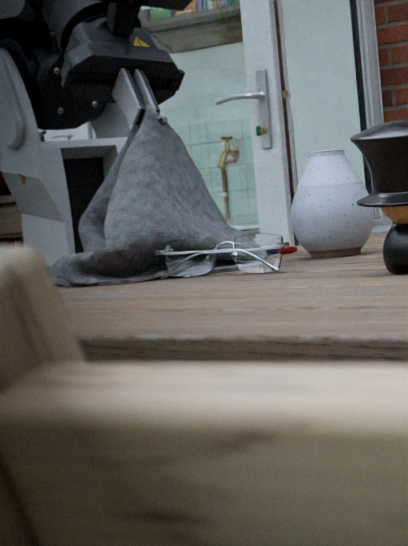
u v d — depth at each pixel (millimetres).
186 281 1255
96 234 1444
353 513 170
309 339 732
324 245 1410
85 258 1300
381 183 1103
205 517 185
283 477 174
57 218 1805
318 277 1158
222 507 182
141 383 191
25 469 200
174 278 1313
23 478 201
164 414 182
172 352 794
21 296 209
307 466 171
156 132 1402
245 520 181
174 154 1409
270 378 180
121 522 194
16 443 199
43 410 194
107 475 191
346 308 872
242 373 184
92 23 1467
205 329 807
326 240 1406
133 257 1309
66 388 197
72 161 1862
